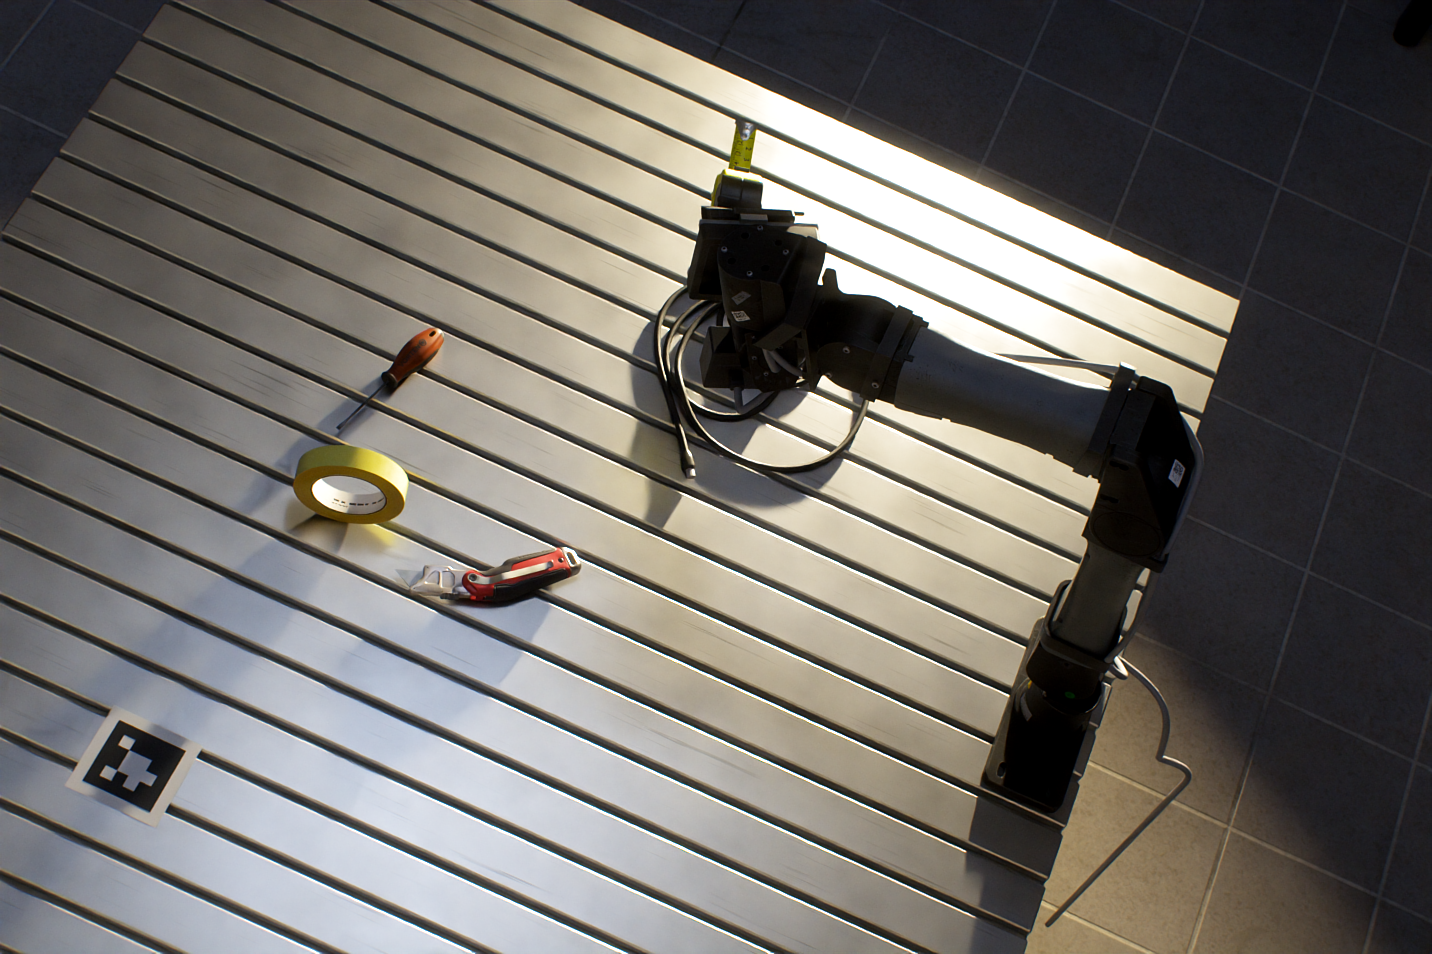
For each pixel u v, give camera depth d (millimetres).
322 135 2458
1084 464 1925
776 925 2144
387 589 2227
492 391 2352
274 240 2385
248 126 2445
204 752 2115
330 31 2524
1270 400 3504
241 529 2224
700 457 2364
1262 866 3132
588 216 2477
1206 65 3800
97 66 3366
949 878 2200
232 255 2366
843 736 2248
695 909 2139
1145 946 3043
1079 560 2404
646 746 2202
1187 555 3344
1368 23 3919
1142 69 3769
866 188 2569
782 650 2280
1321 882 3138
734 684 2265
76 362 2274
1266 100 3790
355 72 2505
